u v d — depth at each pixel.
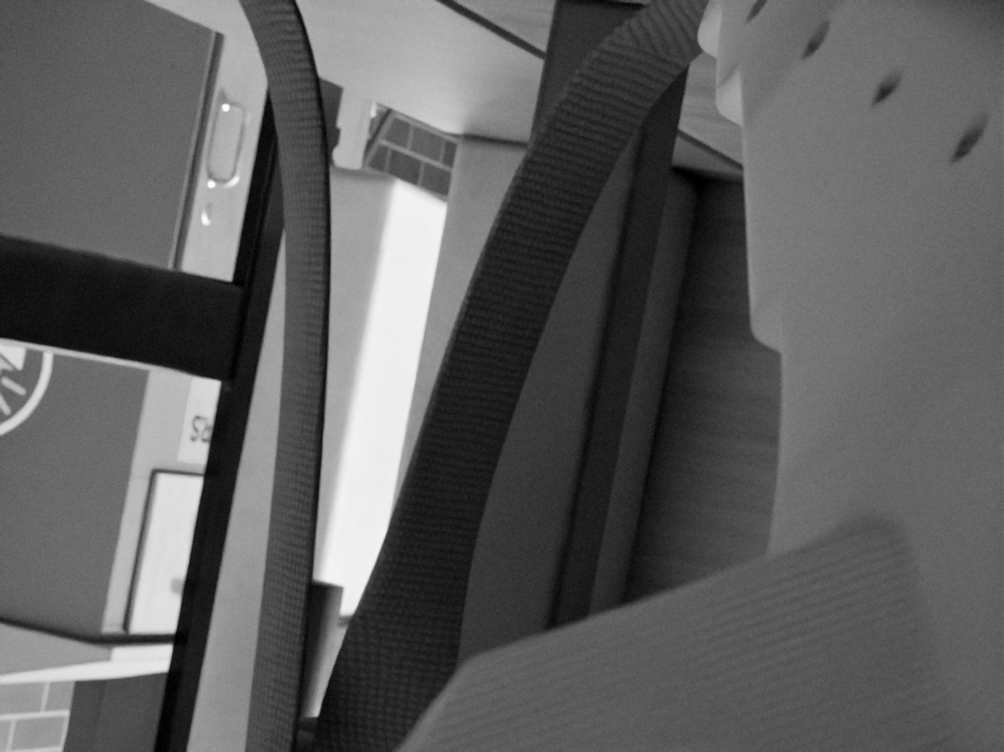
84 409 3.960
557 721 0.063
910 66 0.095
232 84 3.992
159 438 3.994
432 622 0.528
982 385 0.063
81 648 3.918
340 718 0.528
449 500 0.524
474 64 0.731
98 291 1.415
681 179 0.929
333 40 0.735
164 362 1.463
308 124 0.516
